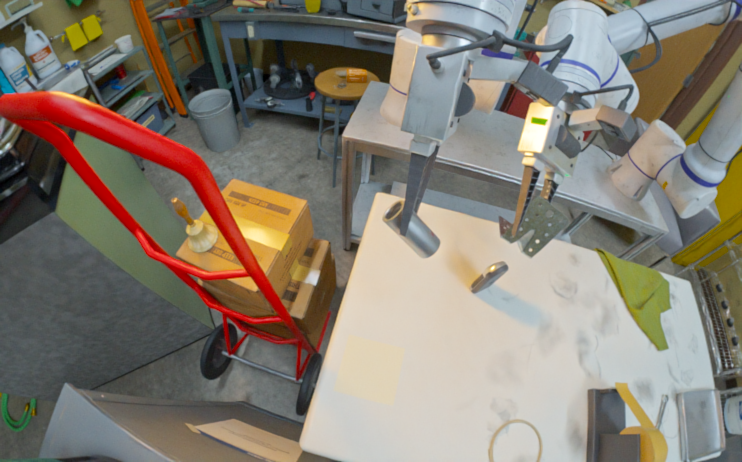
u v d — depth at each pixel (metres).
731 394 0.855
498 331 0.532
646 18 0.324
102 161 0.615
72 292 0.493
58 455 0.194
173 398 0.936
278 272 0.662
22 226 0.314
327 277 0.945
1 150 0.310
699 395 0.421
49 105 0.119
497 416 0.434
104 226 0.539
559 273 0.624
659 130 0.656
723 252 1.324
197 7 1.389
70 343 0.589
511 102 1.600
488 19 0.179
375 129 0.866
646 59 1.831
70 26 0.930
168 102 2.107
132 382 0.931
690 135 1.506
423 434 0.413
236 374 1.045
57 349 0.563
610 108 0.258
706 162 0.483
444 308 0.553
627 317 0.562
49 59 0.831
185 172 0.222
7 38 0.615
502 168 0.822
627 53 2.339
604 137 2.543
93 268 0.499
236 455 0.366
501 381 0.473
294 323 0.707
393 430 0.415
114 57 1.242
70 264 0.446
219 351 0.955
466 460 0.388
